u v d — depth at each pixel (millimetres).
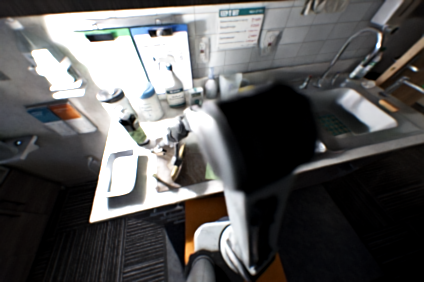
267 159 69
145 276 1053
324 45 815
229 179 76
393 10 672
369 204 1340
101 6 283
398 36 881
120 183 547
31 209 1099
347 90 915
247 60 783
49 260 1108
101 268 1080
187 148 638
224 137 68
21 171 1112
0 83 612
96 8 283
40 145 942
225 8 577
